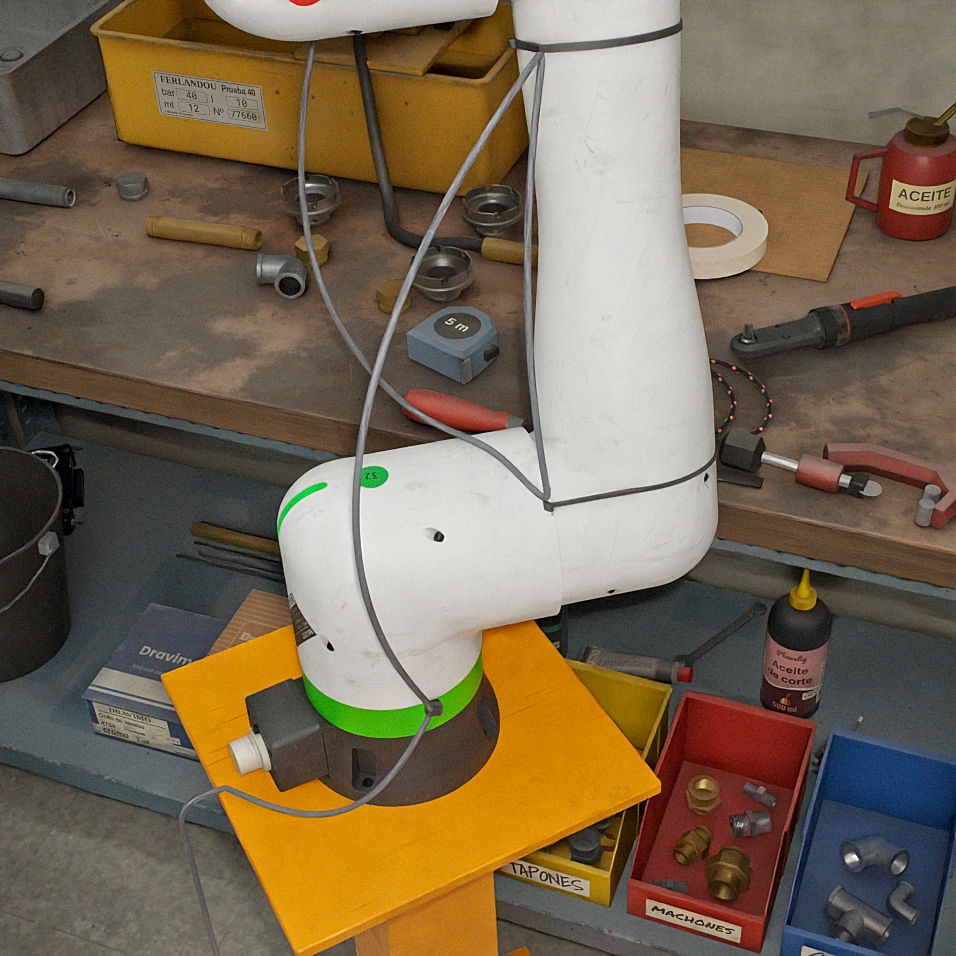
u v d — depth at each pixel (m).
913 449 1.226
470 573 1.006
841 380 1.301
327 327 1.398
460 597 1.013
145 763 1.888
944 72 1.544
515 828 1.101
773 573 2.050
